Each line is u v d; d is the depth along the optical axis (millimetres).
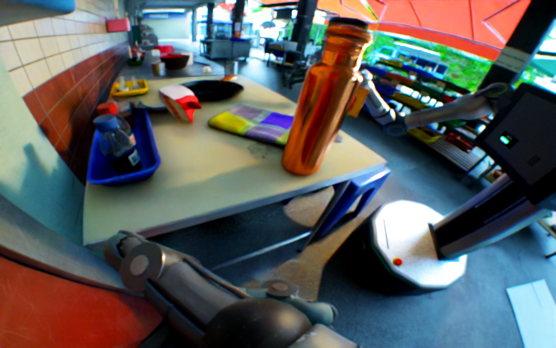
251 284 796
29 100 193
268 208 1151
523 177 329
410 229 834
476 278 852
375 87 2194
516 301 684
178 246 889
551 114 253
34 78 200
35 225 127
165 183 312
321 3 4264
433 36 3030
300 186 348
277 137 436
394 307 739
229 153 396
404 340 602
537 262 924
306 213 1155
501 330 561
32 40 174
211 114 527
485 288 792
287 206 1180
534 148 304
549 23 722
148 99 585
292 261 909
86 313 146
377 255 739
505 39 1795
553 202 262
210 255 881
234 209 301
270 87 3072
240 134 443
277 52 4676
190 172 340
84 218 235
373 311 725
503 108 405
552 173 252
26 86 182
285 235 1023
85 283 179
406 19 3121
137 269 51
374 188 903
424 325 653
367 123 2401
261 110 543
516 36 1068
